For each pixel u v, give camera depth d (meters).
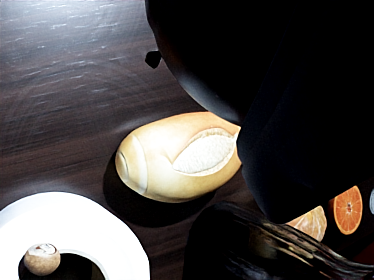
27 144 0.366
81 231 0.322
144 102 0.380
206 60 0.063
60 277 0.377
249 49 0.056
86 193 0.376
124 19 0.372
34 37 0.361
